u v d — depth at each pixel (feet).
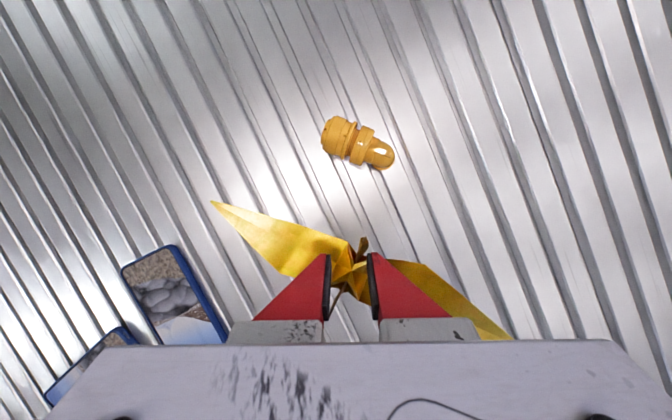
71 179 0.867
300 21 0.742
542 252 0.785
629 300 0.786
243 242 0.857
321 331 0.242
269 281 0.908
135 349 0.175
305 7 0.771
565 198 0.780
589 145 0.740
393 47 0.769
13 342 0.982
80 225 0.889
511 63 0.717
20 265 0.930
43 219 0.896
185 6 0.760
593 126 0.724
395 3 0.717
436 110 0.749
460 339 0.225
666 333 0.792
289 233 0.442
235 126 0.800
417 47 0.729
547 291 0.801
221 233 0.854
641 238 0.758
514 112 0.734
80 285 0.924
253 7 0.746
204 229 0.857
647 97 0.726
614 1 0.677
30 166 0.883
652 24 0.679
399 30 0.726
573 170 0.745
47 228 0.900
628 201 0.746
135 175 0.848
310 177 0.844
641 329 0.796
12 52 0.819
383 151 0.681
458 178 0.772
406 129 0.763
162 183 0.845
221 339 0.875
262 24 0.751
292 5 0.737
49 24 0.797
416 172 0.781
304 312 0.264
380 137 0.772
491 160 0.758
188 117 0.846
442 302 0.388
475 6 0.703
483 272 0.847
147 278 0.866
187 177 0.876
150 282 0.867
